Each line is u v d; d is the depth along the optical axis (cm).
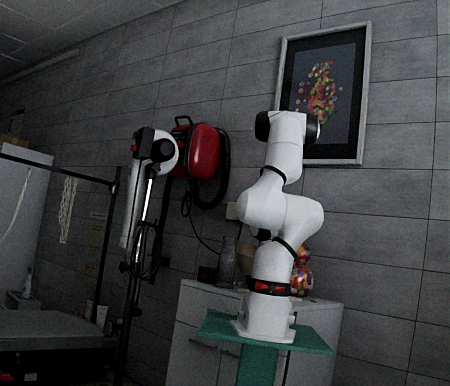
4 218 331.8
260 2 240.2
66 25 350.5
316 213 116.9
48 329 218.3
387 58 182.0
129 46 321.9
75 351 219.4
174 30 288.2
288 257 114.5
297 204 116.4
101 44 352.7
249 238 212.4
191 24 277.4
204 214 235.2
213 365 155.6
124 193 286.3
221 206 228.4
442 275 149.9
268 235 154.1
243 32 244.1
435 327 147.4
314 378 155.8
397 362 153.5
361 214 176.9
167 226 252.4
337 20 203.2
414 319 153.2
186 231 241.5
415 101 170.1
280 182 118.0
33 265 352.6
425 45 171.0
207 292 164.8
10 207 335.7
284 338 102.9
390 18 184.2
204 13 271.1
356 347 165.7
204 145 221.0
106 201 298.4
